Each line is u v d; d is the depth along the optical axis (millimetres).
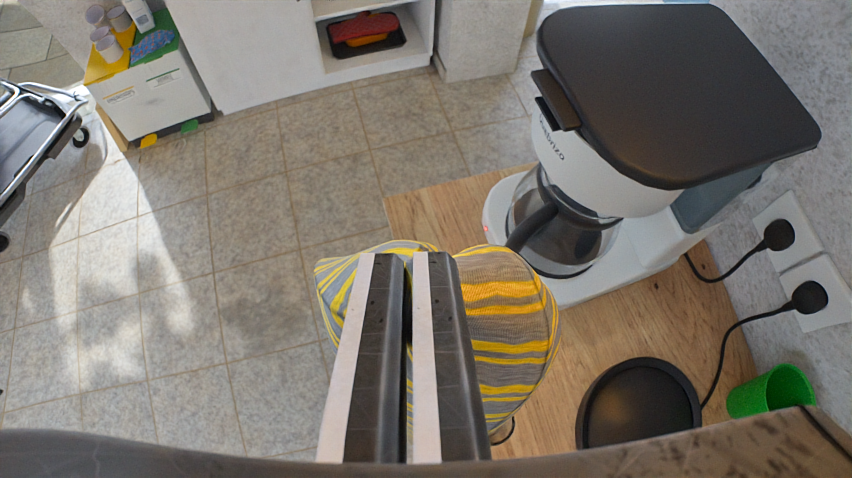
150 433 1271
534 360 124
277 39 1474
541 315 119
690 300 579
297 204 1627
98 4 1362
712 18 347
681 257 605
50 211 1591
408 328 87
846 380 400
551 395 527
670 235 472
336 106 1810
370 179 1674
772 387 477
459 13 1522
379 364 61
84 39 1462
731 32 341
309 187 1655
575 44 312
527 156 1736
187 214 1600
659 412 501
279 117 1785
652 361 524
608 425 497
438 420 51
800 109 306
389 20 1767
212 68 1479
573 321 565
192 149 1719
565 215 430
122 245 1540
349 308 74
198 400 1332
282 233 1579
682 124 287
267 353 1411
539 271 543
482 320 111
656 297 580
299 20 1429
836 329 401
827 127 364
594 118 283
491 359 121
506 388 129
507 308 113
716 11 353
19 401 1272
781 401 461
